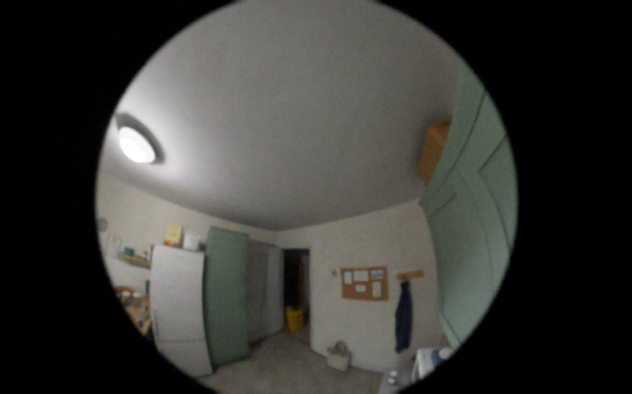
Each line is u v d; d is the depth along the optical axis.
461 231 0.169
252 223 1.870
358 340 0.741
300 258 3.629
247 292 1.438
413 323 0.497
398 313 0.637
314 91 0.267
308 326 1.668
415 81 0.156
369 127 0.374
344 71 0.198
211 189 0.790
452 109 0.162
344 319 1.007
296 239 2.117
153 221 0.749
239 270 1.228
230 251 1.233
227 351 0.507
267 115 0.338
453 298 0.139
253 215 1.434
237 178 0.684
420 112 0.248
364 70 0.184
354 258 1.314
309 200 1.018
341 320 1.021
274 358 0.716
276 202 1.051
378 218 1.290
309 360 0.722
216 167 0.562
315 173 0.671
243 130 0.381
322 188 0.831
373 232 1.275
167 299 0.381
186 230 1.155
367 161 0.560
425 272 0.689
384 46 0.099
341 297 1.188
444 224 0.282
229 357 0.458
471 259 0.106
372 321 0.796
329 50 0.146
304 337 1.291
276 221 1.697
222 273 1.039
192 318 0.473
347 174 0.675
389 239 1.110
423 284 0.649
